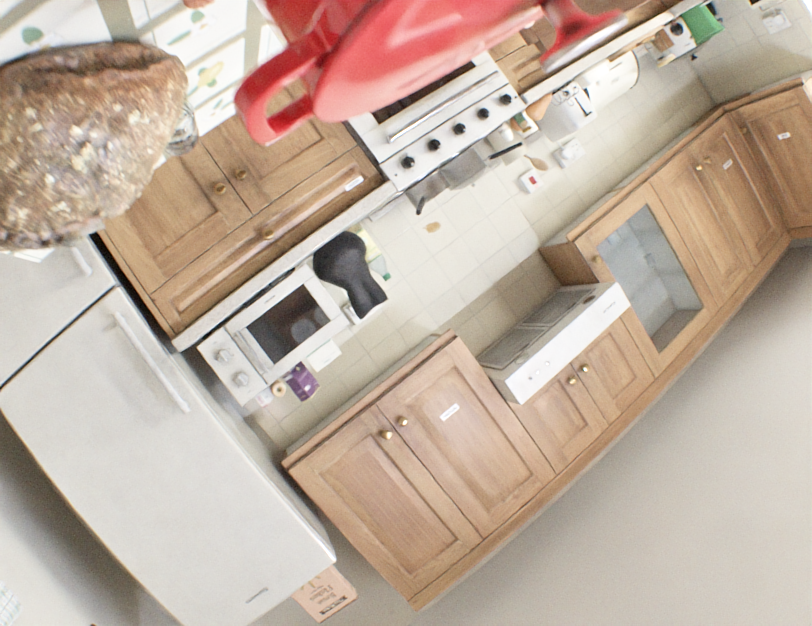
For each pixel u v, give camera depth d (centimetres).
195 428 161.5
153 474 157.8
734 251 255.9
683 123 284.3
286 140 170.9
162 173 160.7
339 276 202.5
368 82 25.8
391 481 209.7
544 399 226.5
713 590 156.7
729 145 256.3
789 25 210.3
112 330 154.5
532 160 237.4
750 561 155.7
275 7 21.9
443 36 24.0
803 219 252.6
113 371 154.6
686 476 216.4
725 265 253.3
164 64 32.4
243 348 187.8
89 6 25.1
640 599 175.7
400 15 19.0
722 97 283.8
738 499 184.1
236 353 187.2
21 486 178.1
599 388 233.0
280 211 170.7
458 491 216.7
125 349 155.6
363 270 205.6
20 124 23.6
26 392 146.5
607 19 23.9
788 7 206.0
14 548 146.3
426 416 213.1
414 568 212.9
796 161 234.8
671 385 282.3
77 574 173.5
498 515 221.4
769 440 197.3
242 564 164.9
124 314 155.5
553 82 191.1
